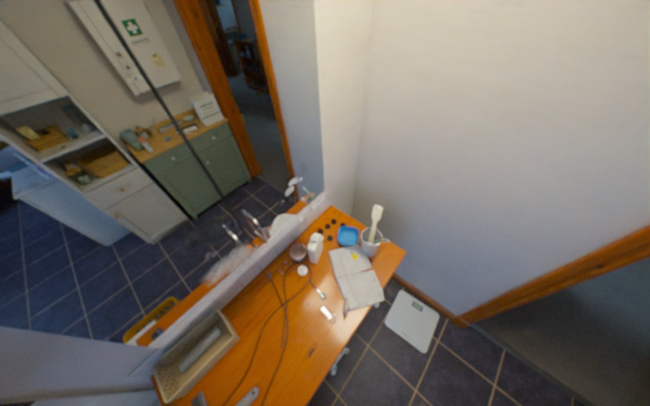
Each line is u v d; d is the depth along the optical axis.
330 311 0.811
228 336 0.778
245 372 0.707
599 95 0.482
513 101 0.586
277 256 0.981
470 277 1.116
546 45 0.490
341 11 0.591
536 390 1.226
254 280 0.913
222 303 0.829
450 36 0.593
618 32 0.420
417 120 0.801
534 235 0.765
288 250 0.998
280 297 0.859
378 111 0.890
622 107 0.470
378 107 0.879
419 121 0.798
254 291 0.882
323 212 1.134
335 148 0.925
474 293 1.171
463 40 0.580
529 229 0.764
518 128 0.614
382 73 0.783
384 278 0.879
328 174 0.991
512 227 0.802
